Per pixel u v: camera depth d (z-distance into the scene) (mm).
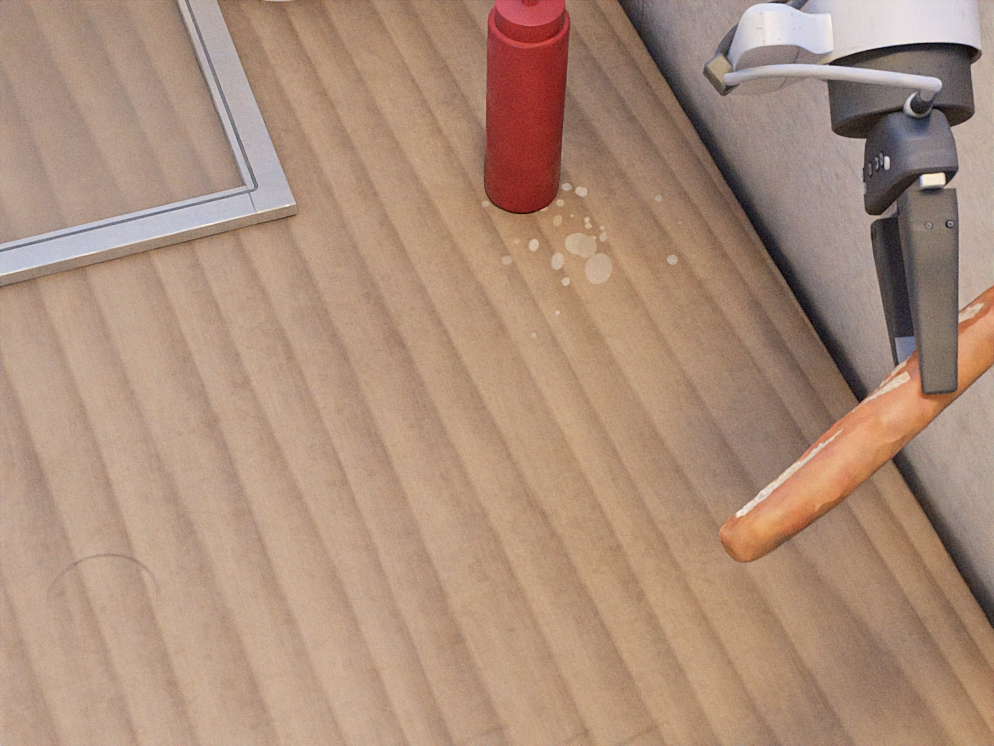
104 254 1257
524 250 1274
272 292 1247
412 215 1293
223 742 1036
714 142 1359
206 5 1414
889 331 830
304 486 1146
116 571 1106
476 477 1152
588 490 1147
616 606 1095
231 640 1077
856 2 784
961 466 1105
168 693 1055
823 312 1245
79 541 1119
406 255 1269
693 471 1158
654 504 1141
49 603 1091
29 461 1156
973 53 814
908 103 772
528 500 1142
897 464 1193
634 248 1276
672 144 1341
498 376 1203
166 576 1104
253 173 1301
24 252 1251
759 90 850
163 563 1110
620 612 1092
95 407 1183
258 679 1061
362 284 1252
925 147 756
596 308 1241
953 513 1132
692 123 1393
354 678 1062
